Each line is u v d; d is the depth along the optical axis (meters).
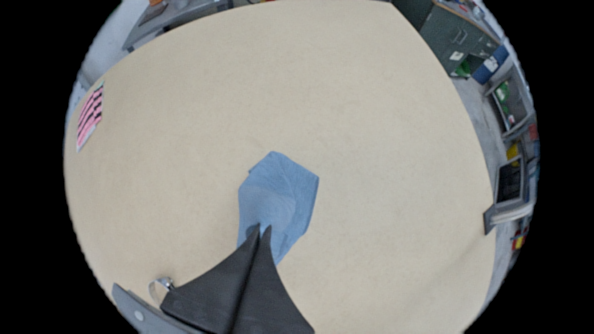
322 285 0.265
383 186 0.314
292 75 0.365
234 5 1.018
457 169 0.331
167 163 0.305
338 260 0.278
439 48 1.028
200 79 0.356
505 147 1.408
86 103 0.293
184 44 0.388
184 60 0.372
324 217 0.296
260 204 0.157
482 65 1.372
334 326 0.242
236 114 0.337
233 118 0.334
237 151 0.318
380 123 0.347
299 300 0.256
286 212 0.203
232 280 0.079
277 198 0.204
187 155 0.311
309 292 0.261
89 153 0.293
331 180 0.313
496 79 1.495
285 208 0.204
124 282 0.219
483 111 1.501
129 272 0.232
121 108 0.332
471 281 0.256
